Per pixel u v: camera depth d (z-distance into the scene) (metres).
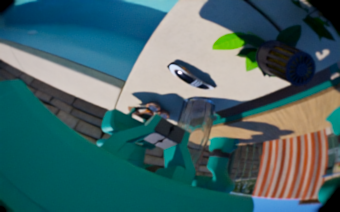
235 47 0.114
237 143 0.629
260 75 0.151
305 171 0.386
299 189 0.300
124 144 0.052
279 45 0.053
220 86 0.210
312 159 0.381
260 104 0.556
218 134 0.561
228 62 0.153
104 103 0.455
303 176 0.369
